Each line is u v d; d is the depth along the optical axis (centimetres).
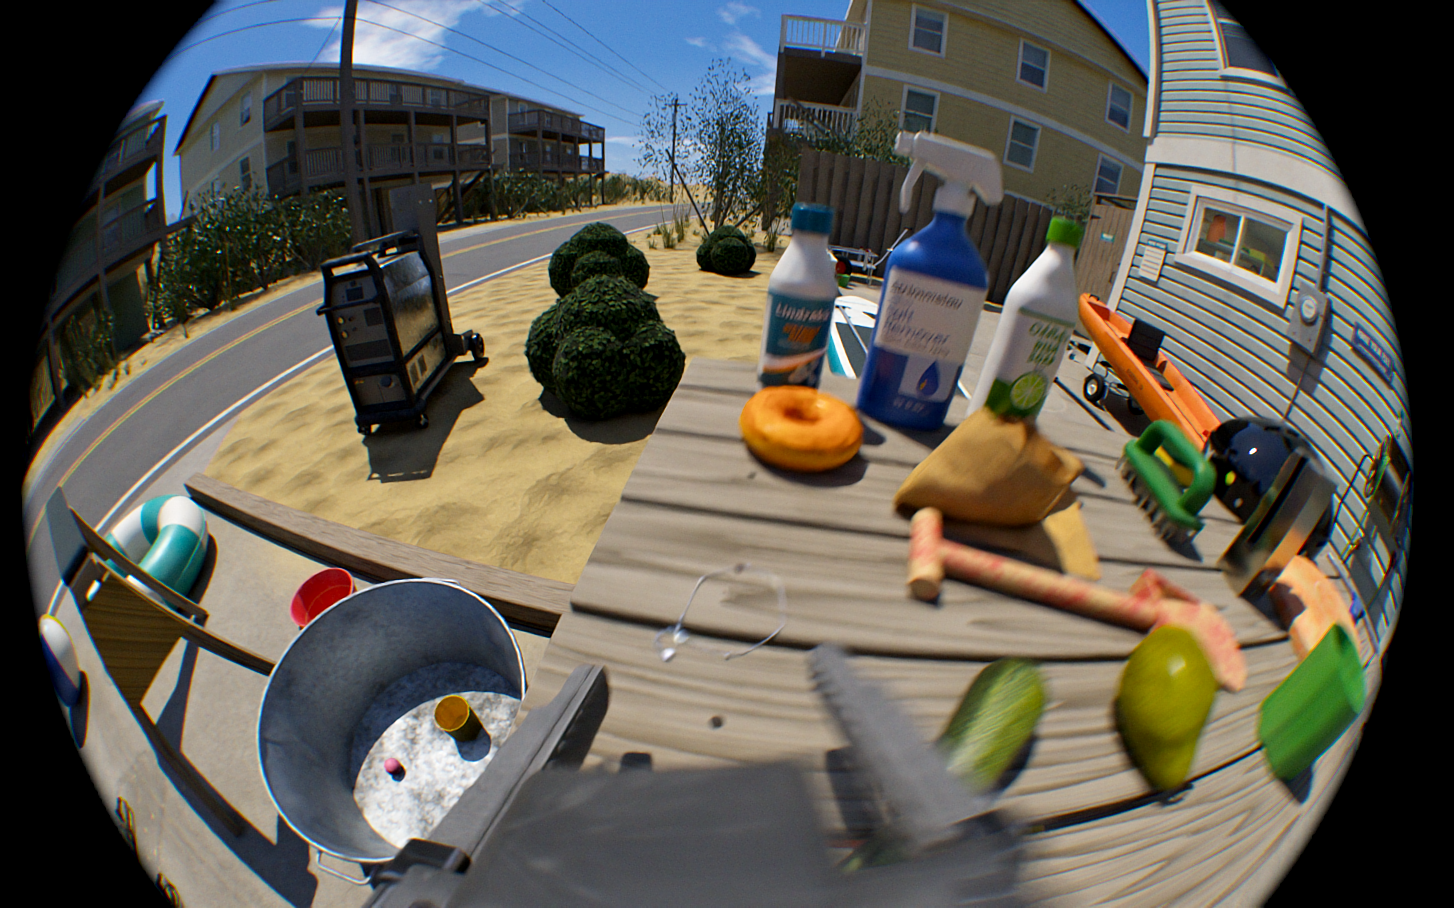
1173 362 250.4
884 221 547.8
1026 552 26.5
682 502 29.4
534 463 165.0
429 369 190.2
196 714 56.9
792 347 38.0
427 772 70.1
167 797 32.2
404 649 85.8
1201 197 180.1
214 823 37.6
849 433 32.0
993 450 23.9
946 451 26.2
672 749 16.2
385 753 70.8
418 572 104.7
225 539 109.0
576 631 20.6
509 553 126.1
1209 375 209.5
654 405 198.0
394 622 82.2
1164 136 197.5
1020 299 33.5
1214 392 205.2
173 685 58.7
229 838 37.4
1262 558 19.8
